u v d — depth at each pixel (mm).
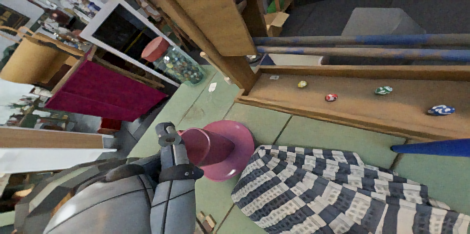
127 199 57
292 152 167
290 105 183
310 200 128
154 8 1259
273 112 227
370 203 112
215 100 311
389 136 148
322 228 112
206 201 220
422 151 104
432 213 105
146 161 81
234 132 242
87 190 60
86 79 1073
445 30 631
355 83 173
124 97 1367
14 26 3458
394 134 140
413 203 109
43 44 853
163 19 1537
